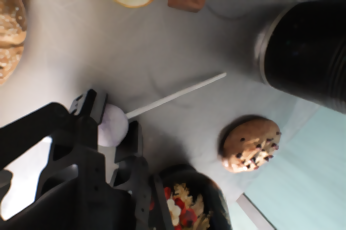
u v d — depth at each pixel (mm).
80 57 141
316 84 163
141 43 154
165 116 194
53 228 67
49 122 85
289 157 1136
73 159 92
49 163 99
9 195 165
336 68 145
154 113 187
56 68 138
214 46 182
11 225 59
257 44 202
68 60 139
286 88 201
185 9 153
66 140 105
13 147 67
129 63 157
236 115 236
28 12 119
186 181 191
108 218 80
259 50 206
